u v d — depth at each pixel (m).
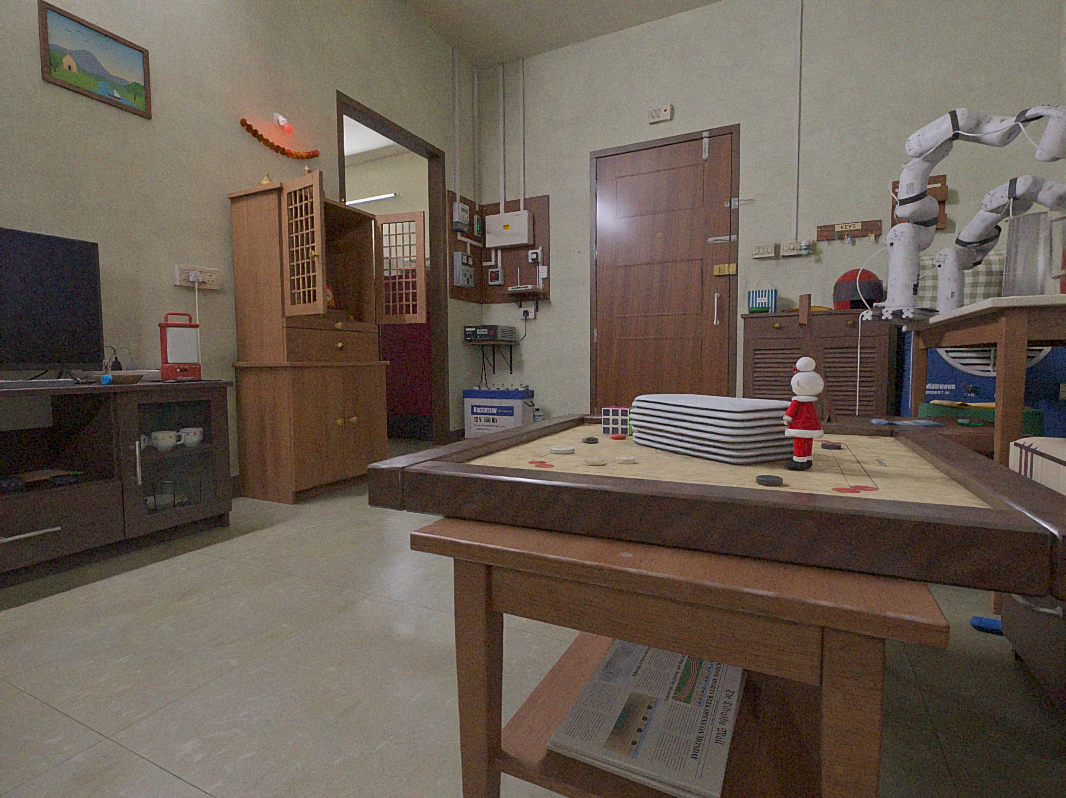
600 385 3.972
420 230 2.698
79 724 0.925
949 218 3.004
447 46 3.890
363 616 1.311
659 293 3.740
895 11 3.057
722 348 3.577
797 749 0.665
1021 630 1.015
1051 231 1.213
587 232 3.947
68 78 1.893
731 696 0.745
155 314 2.172
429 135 3.726
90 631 1.248
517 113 4.140
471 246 4.193
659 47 3.643
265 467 2.411
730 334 3.548
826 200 3.262
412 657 1.127
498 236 4.145
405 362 4.262
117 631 1.247
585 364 4.015
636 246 3.792
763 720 0.719
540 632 1.227
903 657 1.112
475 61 4.125
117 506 1.691
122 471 1.702
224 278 2.427
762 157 3.404
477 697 0.634
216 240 2.391
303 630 1.244
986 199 2.141
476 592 0.624
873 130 3.136
